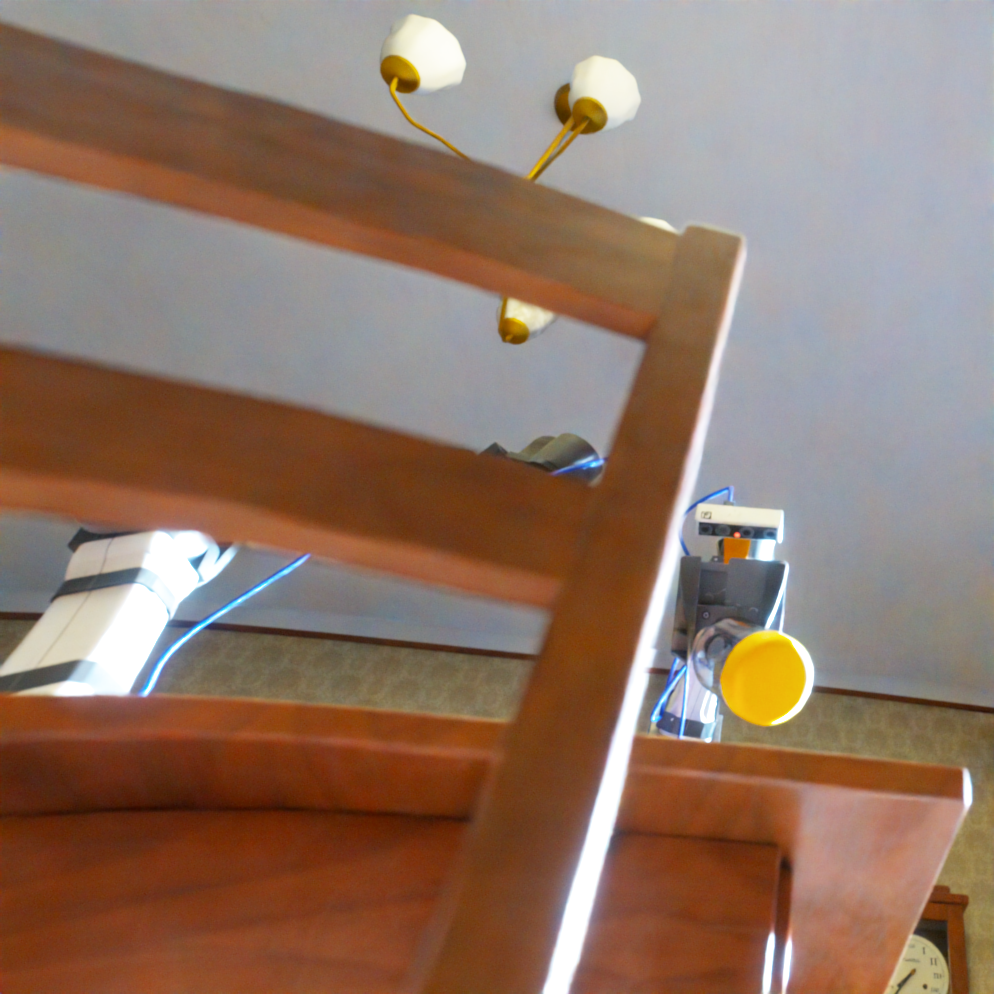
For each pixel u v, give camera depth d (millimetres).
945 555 3287
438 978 200
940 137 2401
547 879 218
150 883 487
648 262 403
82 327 2698
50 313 2674
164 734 482
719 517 988
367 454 284
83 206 2498
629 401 340
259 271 2596
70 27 2265
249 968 465
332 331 2707
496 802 227
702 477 3052
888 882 588
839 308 2687
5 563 3198
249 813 515
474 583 275
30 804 503
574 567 281
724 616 984
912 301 2678
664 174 2446
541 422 2908
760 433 2949
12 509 254
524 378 2811
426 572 271
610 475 311
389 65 1696
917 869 579
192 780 503
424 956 203
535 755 237
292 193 351
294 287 2625
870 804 537
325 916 484
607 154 2413
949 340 2758
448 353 2756
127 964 464
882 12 2225
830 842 560
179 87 385
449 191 386
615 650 264
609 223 415
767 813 540
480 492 290
